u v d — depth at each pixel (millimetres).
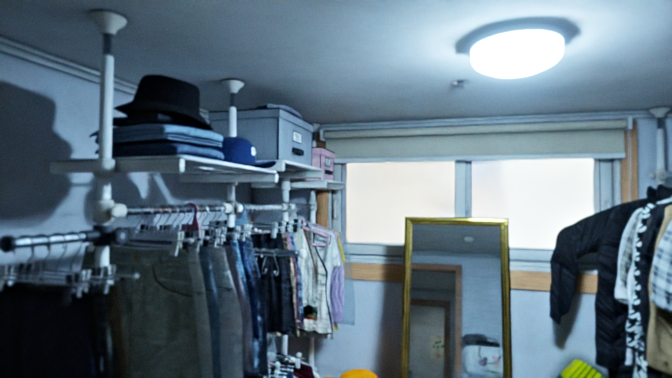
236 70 1497
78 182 1471
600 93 1773
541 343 2188
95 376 795
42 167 1345
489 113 2187
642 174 2089
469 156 2277
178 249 1102
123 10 1029
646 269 1550
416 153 2364
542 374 2182
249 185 2648
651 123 2086
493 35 1121
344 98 1892
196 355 1080
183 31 1154
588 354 2128
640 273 1570
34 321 841
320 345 2516
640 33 1145
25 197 1293
